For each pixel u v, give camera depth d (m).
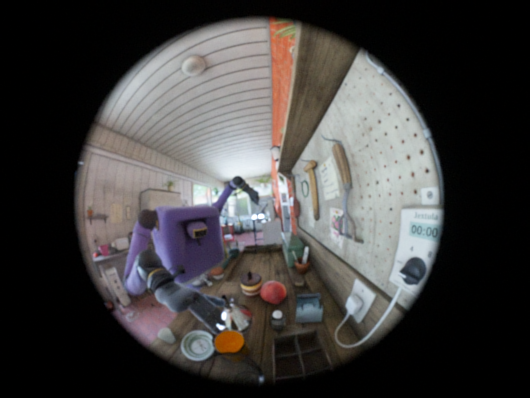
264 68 0.538
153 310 0.425
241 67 0.505
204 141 1.756
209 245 0.569
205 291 0.319
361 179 0.156
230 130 1.612
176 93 0.575
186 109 0.881
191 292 0.116
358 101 0.086
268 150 2.580
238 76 0.618
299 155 0.530
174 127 1.107
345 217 0.187
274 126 1.416
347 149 0.178
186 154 2.022
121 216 0.741
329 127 0.217
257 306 0.254
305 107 0.200
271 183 5.070
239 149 2.362
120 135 0.521
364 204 0.155
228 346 0.073
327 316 0.149
